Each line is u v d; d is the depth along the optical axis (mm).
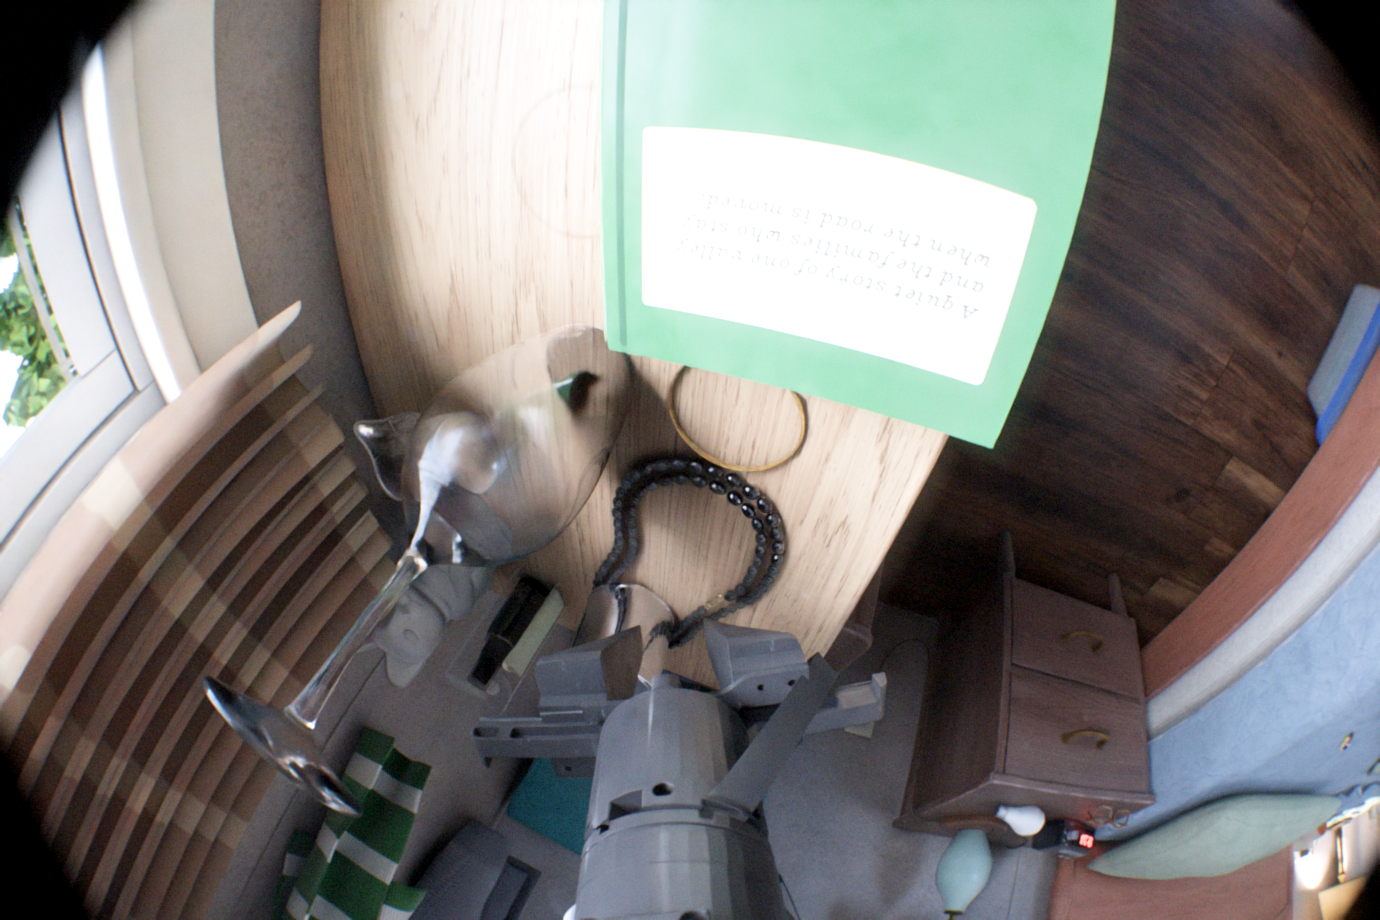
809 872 880
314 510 251
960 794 730
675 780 132
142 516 123
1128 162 516
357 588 303
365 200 230
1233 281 526
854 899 834
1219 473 756
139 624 126
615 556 356
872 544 277
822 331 172
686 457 282
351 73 169
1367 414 312
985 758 733
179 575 152
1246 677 535
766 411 245
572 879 817
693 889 94
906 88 109
